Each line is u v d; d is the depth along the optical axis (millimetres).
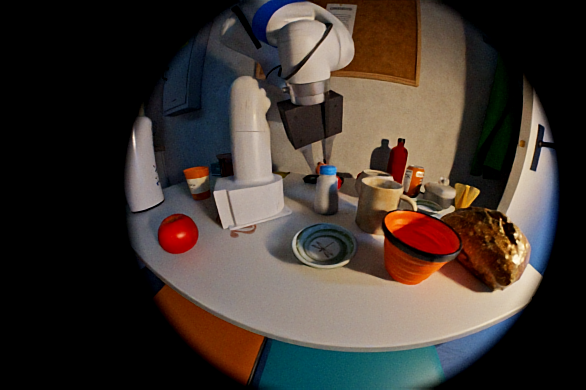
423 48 441
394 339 88
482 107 502
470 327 82
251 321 90
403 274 138
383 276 159
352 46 159
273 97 222
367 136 612
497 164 444
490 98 432
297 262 170
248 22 155
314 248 188
